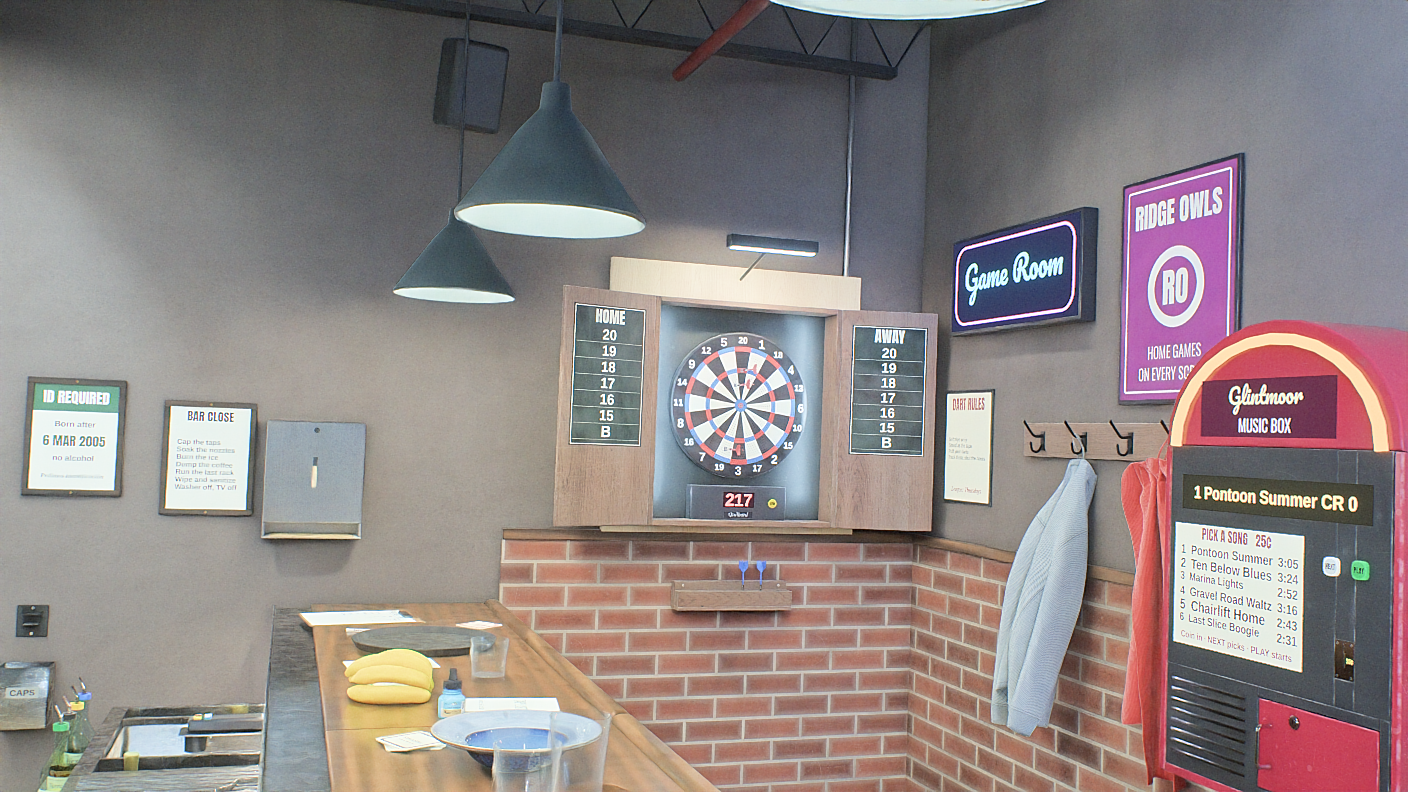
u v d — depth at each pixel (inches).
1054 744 138.14
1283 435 94.69
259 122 145.70
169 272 142.07
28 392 136.56
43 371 137.59
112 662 139.04
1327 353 91.12
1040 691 127.65
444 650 114.59
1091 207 136.03
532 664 112.87
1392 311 99.08
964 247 159.49
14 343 136.73
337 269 148.11
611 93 159.78
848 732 167.58
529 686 103.08
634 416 153.00
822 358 166.73
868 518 162.49
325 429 143.41
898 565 170.72
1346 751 88.45
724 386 160.65
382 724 88.00
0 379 136.19
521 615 153.60
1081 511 132.32
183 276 142.54
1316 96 107.65
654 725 158.76
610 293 151.34
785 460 164.57
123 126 140.92
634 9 161.10
